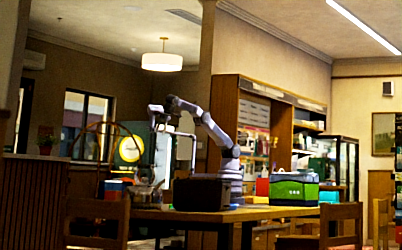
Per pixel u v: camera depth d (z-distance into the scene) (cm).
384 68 1043.0
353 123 1035.5
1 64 235.4
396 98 1023.5
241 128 756.7
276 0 735.0
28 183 569.3
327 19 814.4
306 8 765.7
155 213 335.8
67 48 982.1
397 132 646.5
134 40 960.9
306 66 970.7
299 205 449.1
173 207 348.2
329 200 507.6
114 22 853.8
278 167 811.3
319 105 923.1
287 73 903.1
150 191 353.7
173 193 348.8
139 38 946.5
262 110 810.8
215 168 679.3
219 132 418.9
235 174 422.1
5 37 238.3
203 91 707.5
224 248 341.4
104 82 1055.4
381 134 1014.8
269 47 855.4
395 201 628.6
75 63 995.7
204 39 724.4
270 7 764.6
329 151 986.2
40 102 920.7
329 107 1048.5
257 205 416.5
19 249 551.6
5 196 543.9
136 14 810.0
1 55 235.8
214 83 706.2
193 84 1149.2
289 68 911.0
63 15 823.3
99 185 992.7
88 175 997.8
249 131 774.8
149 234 1002.3
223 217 323.3
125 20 841.7
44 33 929.1
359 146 1022.4
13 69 673.2
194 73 1154.5
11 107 666.0
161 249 680.8
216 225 346.3
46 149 603.2
